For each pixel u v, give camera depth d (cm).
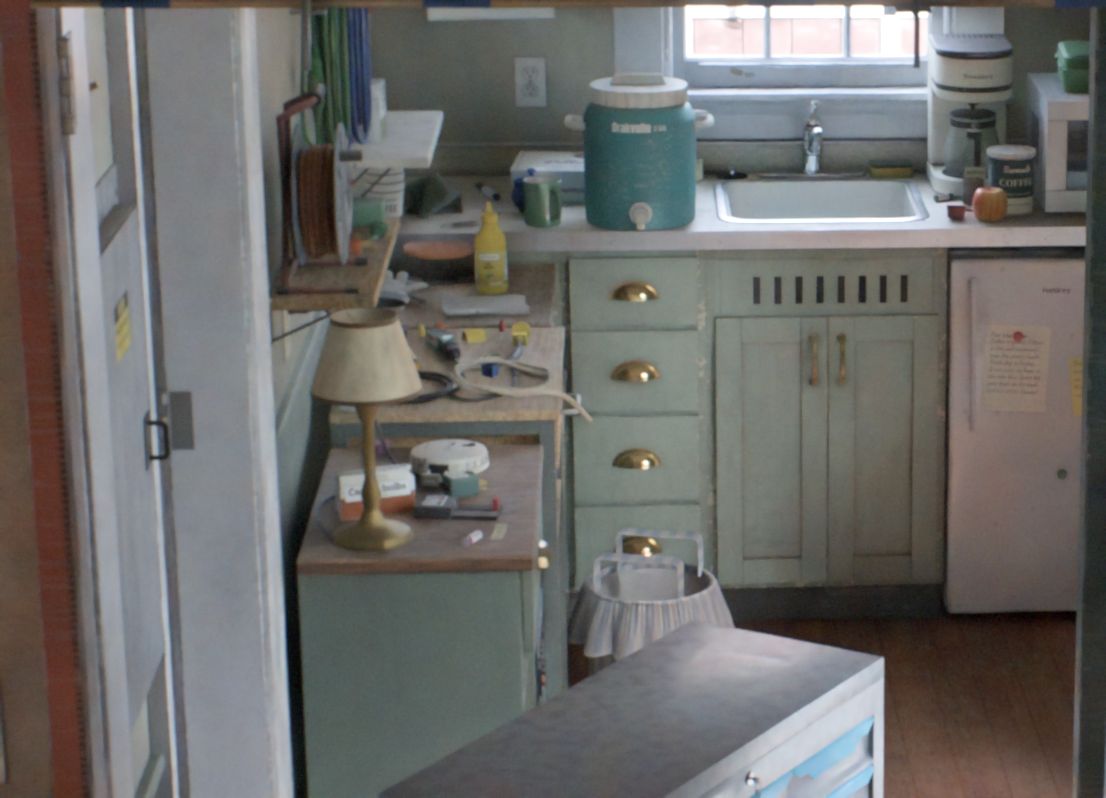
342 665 485.6
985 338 670.4
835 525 679.7
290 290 485.7
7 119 286.8
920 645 679.1
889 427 676.1
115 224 330.5
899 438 677.0
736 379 668.0
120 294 328.3
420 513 499.8
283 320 508.1
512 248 652.2
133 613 333.2
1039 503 682.1
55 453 295.8
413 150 598.8
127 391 331.8
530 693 550.9
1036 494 681.5
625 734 335.7
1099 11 322.1
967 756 618.4
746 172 715.0
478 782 322.2
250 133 454.3
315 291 486.2
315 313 561.8
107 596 307.0
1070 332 672.5
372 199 536.4
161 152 451.8
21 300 291.5
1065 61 672.4
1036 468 679.9
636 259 658.2
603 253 659.0
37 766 306.7
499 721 491.3
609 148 650.0
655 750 331.4
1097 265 329.4
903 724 634.2
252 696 475.7
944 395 676.8
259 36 483.4
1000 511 681.5
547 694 559.1
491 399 550.2
